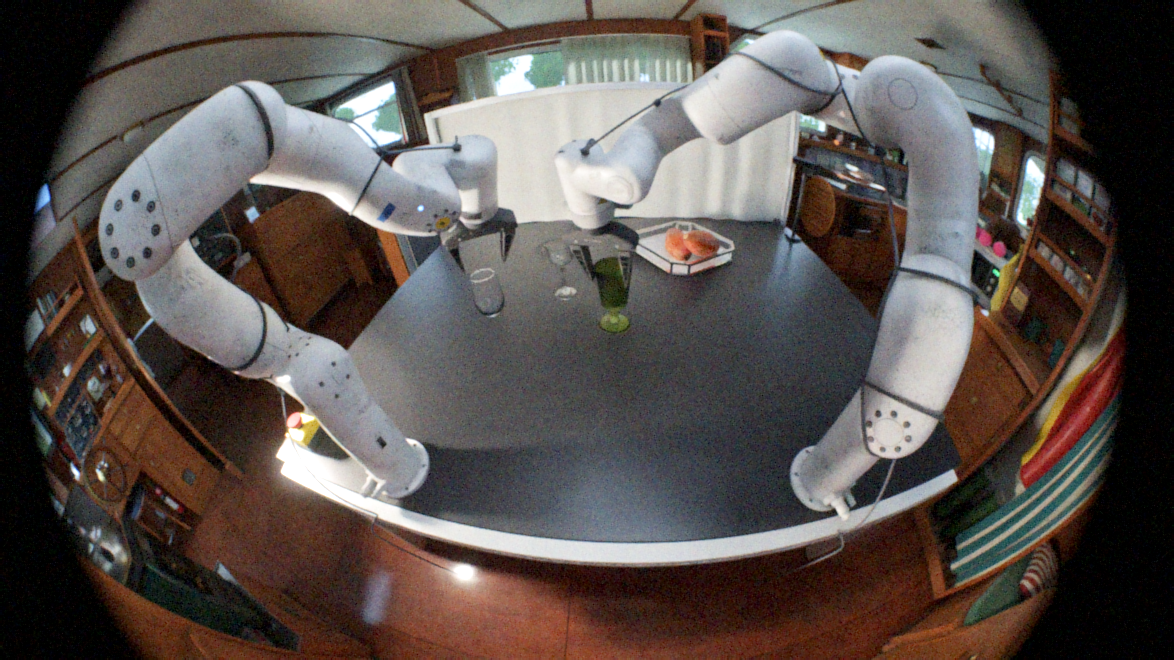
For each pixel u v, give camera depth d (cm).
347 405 34.1
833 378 55.6
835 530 32.0
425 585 85.0
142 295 9.5
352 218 277.4
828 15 78.5
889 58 9.9
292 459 49.4
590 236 54.9
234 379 178.7
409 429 57.2
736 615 68.4
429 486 47.3
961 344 11.6
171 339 187.9
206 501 85.8
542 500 45.1
